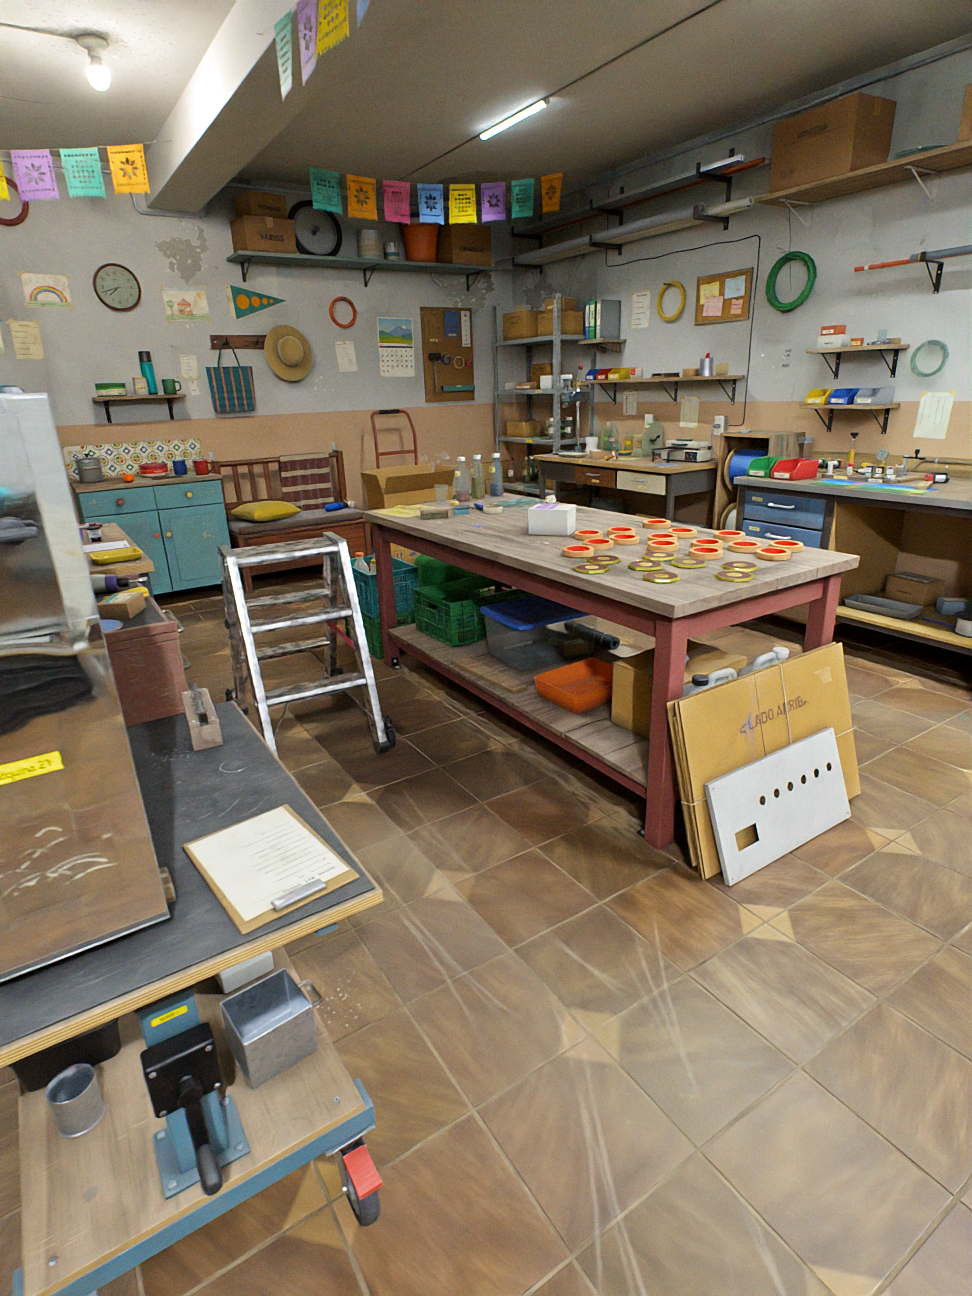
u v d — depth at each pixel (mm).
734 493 4249
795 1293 1053
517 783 2422
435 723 2875
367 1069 1424
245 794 1168
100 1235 964
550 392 5136
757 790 1967
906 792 2292
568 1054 1440
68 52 2838
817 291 3725
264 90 2716
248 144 3298
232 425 4950
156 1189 1018
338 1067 1191
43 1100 1153
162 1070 918
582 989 1592
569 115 3708
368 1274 1094
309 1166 1250
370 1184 1091
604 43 2930
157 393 4588
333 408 5301
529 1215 1164
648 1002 1553
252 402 4917
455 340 5661
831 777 2133
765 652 3484
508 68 3129
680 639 1837
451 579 3723
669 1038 1466
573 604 2159
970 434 3275
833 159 3230
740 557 2178
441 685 3239
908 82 3181
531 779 2443
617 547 2367
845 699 2220
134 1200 1005
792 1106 1321
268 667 3527
